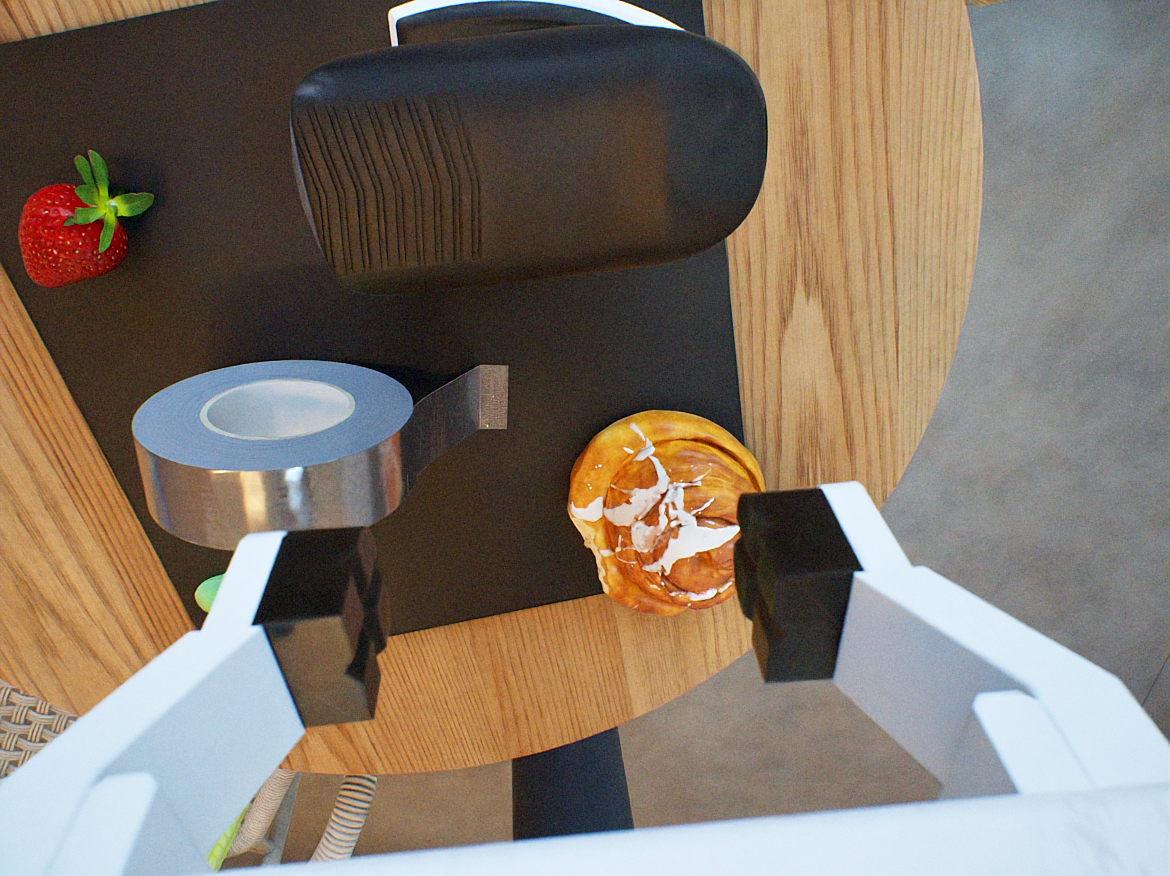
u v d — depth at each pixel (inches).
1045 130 42.93
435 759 19.77
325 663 3.41
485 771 61.57
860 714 62.21
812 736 62.89
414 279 8.51
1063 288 47.22
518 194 7.94
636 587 16.62
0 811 2.56
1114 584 58.24
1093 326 48.53
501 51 7.66
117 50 12.17
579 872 2.02
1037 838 2.03
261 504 11.17
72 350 14.21
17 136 12.59
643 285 14.55
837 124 13.67
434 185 7.90
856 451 16.71
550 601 17.68
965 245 14.86
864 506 3.64
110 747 2.74
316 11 12.15
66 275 12.38
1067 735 2.57
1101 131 43.21
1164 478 54.23
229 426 13.30
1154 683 63.37
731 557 15.29
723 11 12.73
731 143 7.85
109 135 12.69
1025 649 2.88
